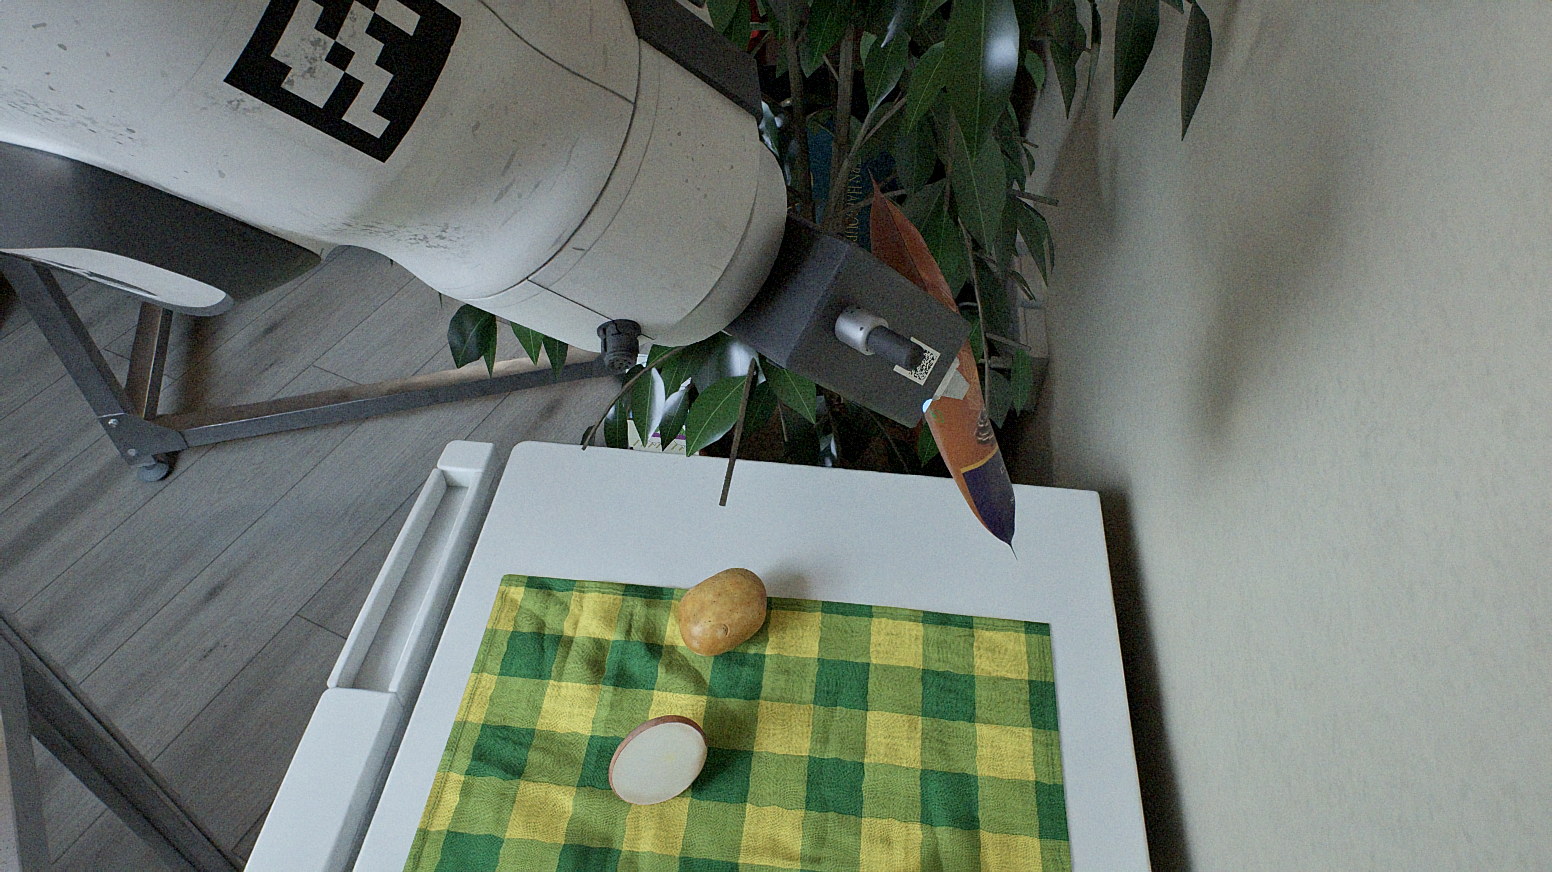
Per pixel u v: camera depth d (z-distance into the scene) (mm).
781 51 880
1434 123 414
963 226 711
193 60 178
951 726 628
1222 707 575
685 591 691
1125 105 911
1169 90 782
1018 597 694
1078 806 598
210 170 199
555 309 261
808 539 723
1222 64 669
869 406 322
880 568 708
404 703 659
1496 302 364
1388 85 454
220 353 2068
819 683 647
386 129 201
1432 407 397
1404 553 408
